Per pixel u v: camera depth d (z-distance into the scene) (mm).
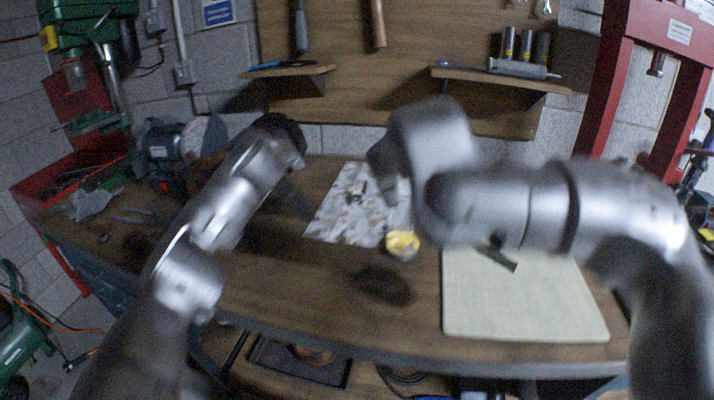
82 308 1242
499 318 343
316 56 702
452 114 148
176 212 615
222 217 230
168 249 195
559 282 383
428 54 629
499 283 399
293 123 624
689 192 468
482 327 335
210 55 783
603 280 141
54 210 637
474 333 328
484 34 562
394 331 348
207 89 858
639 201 105
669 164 404
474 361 298
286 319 369
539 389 592
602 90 414
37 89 937
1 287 800
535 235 129
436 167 150
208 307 208
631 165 608
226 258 478
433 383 877
